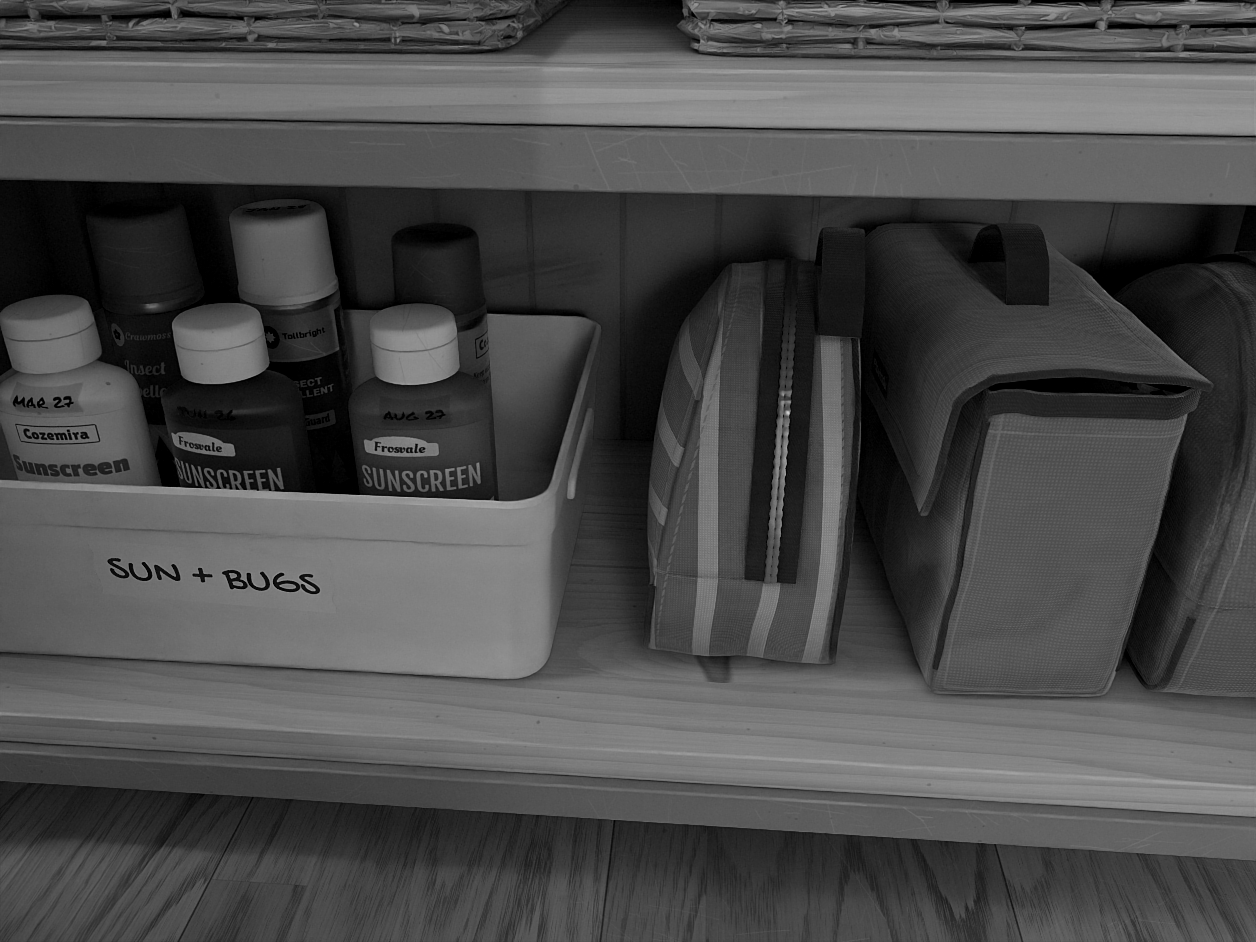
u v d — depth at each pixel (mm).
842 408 493
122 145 378
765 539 498
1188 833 490
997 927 540
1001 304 513
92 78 373
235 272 745
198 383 529
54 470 554
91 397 537
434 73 363
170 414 535
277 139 372
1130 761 495
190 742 523
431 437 529
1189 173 353
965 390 450
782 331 509
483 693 537
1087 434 454
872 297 596
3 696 535
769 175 364
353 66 365
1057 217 681
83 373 543
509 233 716
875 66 360
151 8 382
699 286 722
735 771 503
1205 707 528
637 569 634
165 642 547
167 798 617
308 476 556
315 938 535
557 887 562
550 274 727
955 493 482
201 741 522
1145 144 349
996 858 578
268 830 596
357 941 533
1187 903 553
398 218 717
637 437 781
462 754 512
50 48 398
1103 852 582
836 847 585
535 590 515
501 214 710
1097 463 460
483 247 722
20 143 381
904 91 353
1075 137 352
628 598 608
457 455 538
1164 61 369
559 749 505
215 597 527
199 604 531
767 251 707
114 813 607
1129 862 576
